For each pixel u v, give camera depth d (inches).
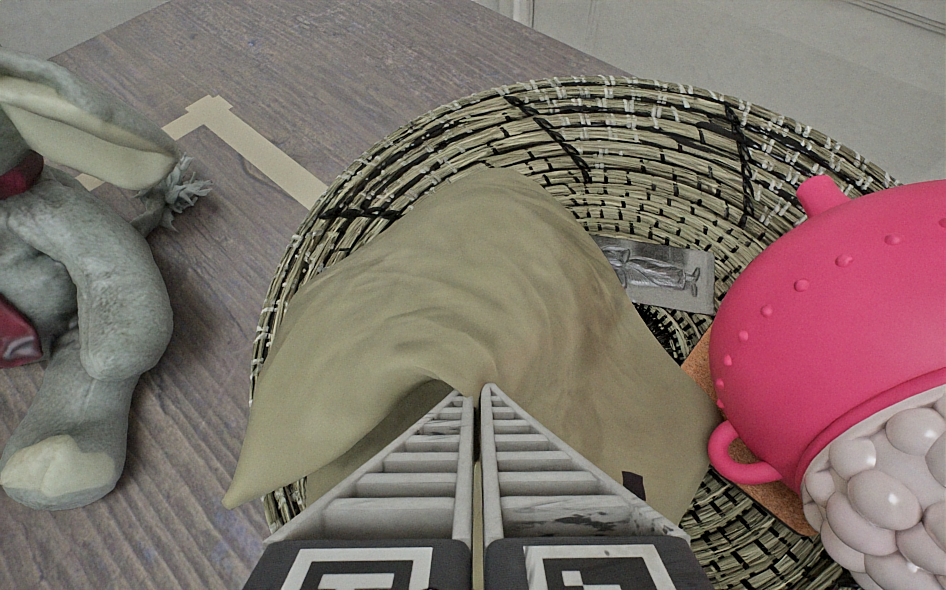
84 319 9.97
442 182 13.35
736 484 9.56
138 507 10.42
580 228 10.10
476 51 18.34
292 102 17.24
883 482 5.55
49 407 10.08
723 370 8.09
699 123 13.21
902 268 5.99
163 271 13.64
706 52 25.12
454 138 13.28
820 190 8.37
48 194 10.12
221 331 12.56
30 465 8.97
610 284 9.79
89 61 19.09
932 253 5.89
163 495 10.52
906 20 18.90
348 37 19.18
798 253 7.09
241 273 13.49
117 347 9.69
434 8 19.99
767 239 12.75
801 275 6.86
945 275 5.72
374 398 5.23
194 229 14.39
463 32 19.02
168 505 10.41
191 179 15.16
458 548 2.59
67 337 10.79
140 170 10.22
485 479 3.28
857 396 6.08
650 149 13.71
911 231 6.16
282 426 5.70
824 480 6.39
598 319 9.00
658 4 25.23
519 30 18.93
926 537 5.36
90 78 18.50
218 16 20.38
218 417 11.37
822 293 6.52
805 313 6.64
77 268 10.15
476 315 6.00
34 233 9.82
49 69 7.51
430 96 17.09
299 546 2.59
